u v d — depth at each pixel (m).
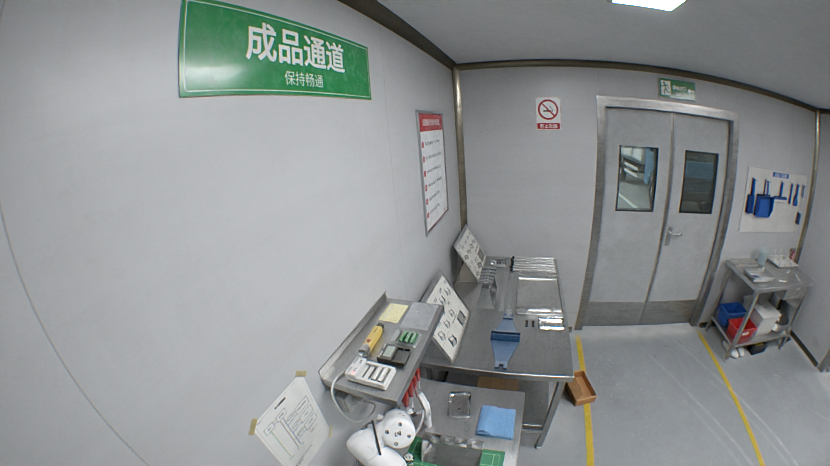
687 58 1.179
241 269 0.500
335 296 0.813
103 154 0.229
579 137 1.988
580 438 1.389
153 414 0.259
